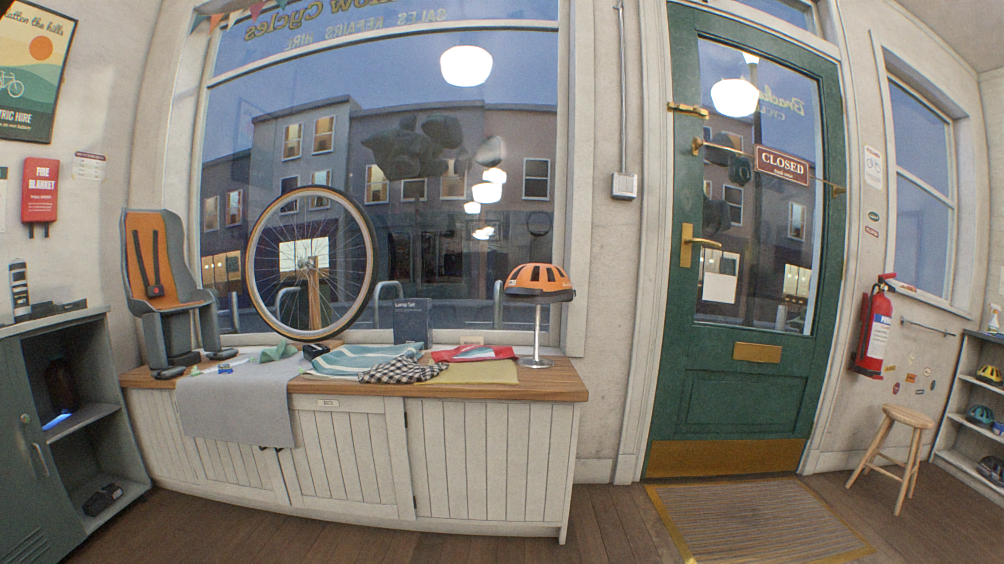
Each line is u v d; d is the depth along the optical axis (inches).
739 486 57.13
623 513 51.54
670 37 35.94
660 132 41.32
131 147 37.21
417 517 43.63
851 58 32.42
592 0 33.75
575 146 42.50
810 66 34.80
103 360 33.96
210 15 28.84
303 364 44.15
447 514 43.40
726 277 49.39
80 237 32.35
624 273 48.97
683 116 40.72
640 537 46.13
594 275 49.13
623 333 51.82
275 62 41.02
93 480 37.94
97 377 34.84
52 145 19.89
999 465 38.00
